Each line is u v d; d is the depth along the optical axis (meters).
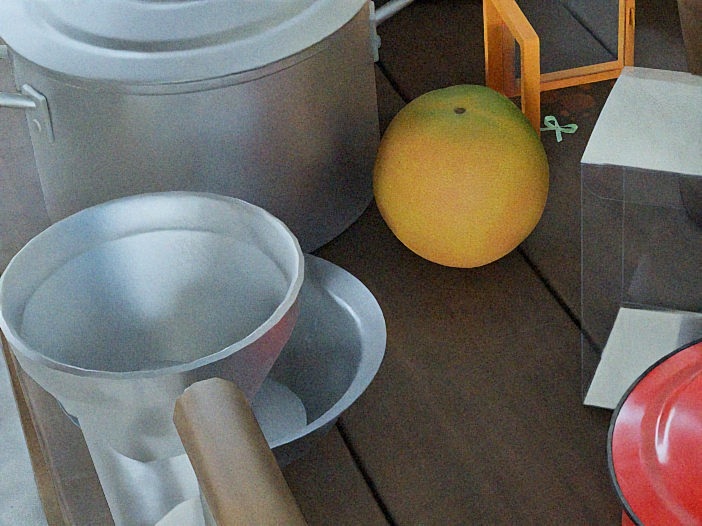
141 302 0.709
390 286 1.012
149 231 0.706
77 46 0.967
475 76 1.194
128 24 0.970
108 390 0.616
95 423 0.651
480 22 1.253
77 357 0.689
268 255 0.687
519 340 0.964
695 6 0.945
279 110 0.973
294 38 0.959
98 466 0.708
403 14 1.272
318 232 1.034
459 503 0.866
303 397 0.928
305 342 0.940
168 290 0.710
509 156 0.971
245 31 0.962
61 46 0.969
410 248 1.007
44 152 1.028
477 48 1.224
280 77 0.963
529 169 0.980
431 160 0.967
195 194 0.699
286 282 0.673
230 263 0.701
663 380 0.783
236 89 0.954
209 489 0.555
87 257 0.699
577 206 1.062
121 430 0.647
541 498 0.864
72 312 0.693
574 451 0.889
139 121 0.962
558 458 0.886
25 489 2.074
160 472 0.665
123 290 0.706
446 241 0.980
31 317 0.674
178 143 0.968
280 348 0.644
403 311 0.992
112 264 0.704
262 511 0.534
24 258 0.675
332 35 0.968
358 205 1.056
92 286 0.700
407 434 0.909
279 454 0.848
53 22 0.989
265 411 0.924
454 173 0.964
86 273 0.699
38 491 2.017
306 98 0.981
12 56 1.041
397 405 0.928
